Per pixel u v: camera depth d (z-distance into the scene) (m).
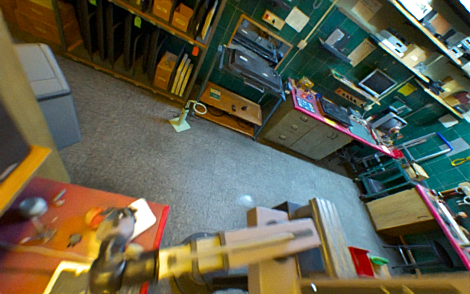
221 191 2.082
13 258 0.617
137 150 1.898
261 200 2.267
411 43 2.308
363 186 3.570
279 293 0.663
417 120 3.246
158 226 0.864
